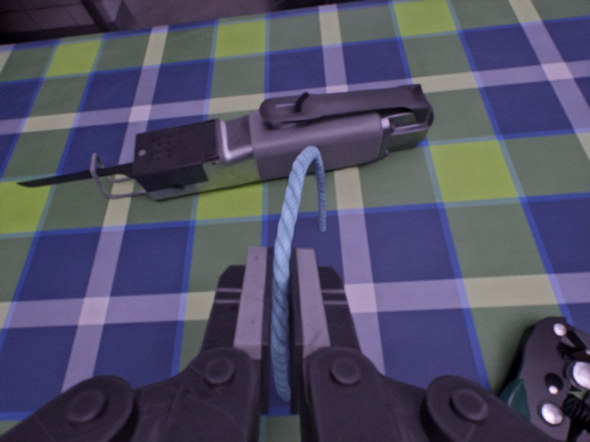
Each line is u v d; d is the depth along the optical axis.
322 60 0.300
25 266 0.240
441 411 0.050
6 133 0.303
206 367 0.054
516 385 0.159
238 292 0.080
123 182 0.264
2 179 0.279
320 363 0.057
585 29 0.282
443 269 0.207
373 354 0.190
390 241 0.219
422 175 0.238
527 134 0.243
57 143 0.290
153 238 0.239
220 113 0.285
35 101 0.318
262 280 0.078
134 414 0.050
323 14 0.328
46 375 0.205
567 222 0.211
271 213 0.237
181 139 0.226
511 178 0.229
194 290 0.219
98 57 0.337
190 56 0.322
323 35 0.314
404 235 0.219
